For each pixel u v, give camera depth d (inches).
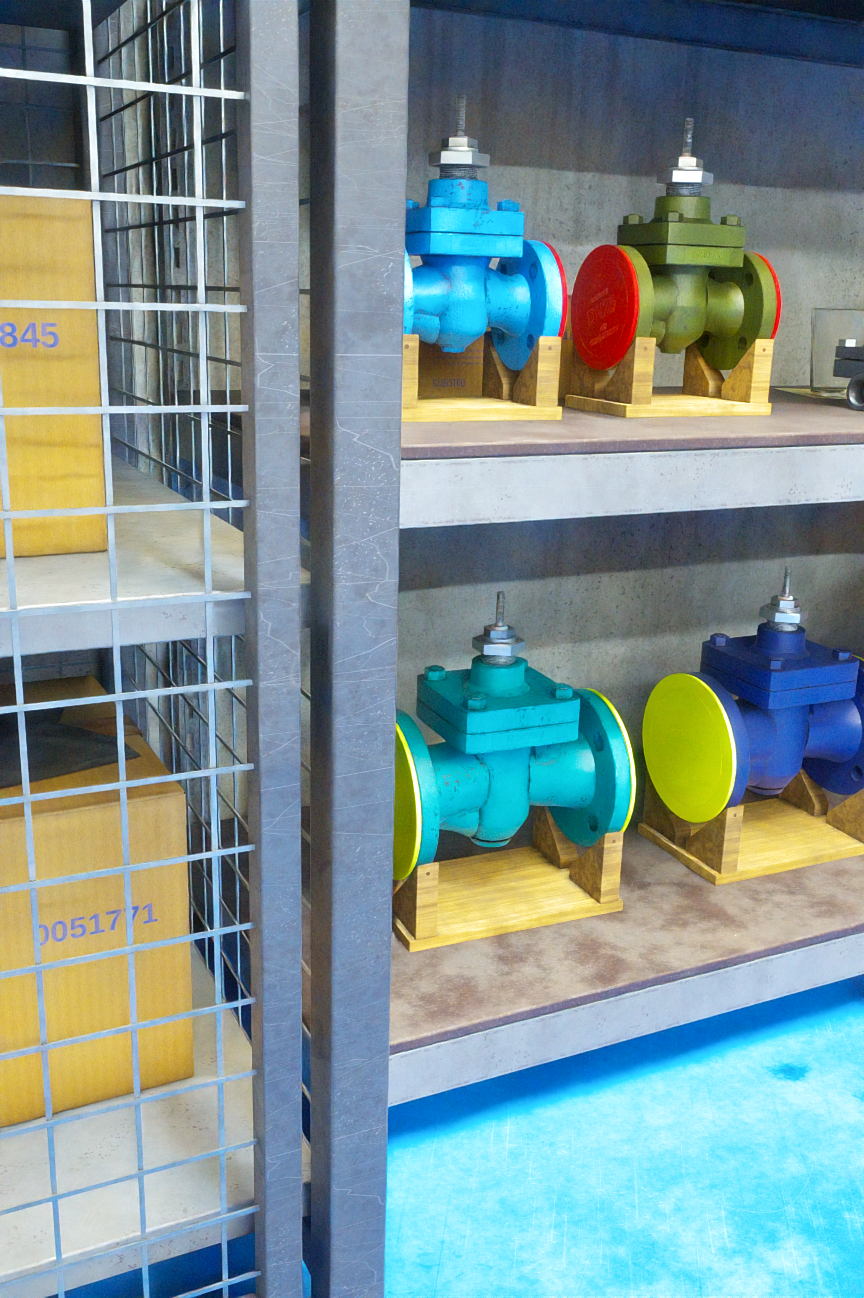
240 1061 38.14
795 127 61.84
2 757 36.19
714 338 48.94
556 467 37.60
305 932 47.47
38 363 29.22
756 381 46.89
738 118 60.26
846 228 64.89
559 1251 38.30
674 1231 39.26
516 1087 46.18
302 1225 34.12
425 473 35.72
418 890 45.64
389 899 29.41
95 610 26.47
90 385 29.89
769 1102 45.73
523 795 48.19
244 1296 31.71
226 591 27.68
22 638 25.95
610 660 65.53
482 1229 39.11
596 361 46.45
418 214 40.83
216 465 44.82
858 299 66.49
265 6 22.91
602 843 48.74
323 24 24.14
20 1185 32.64
